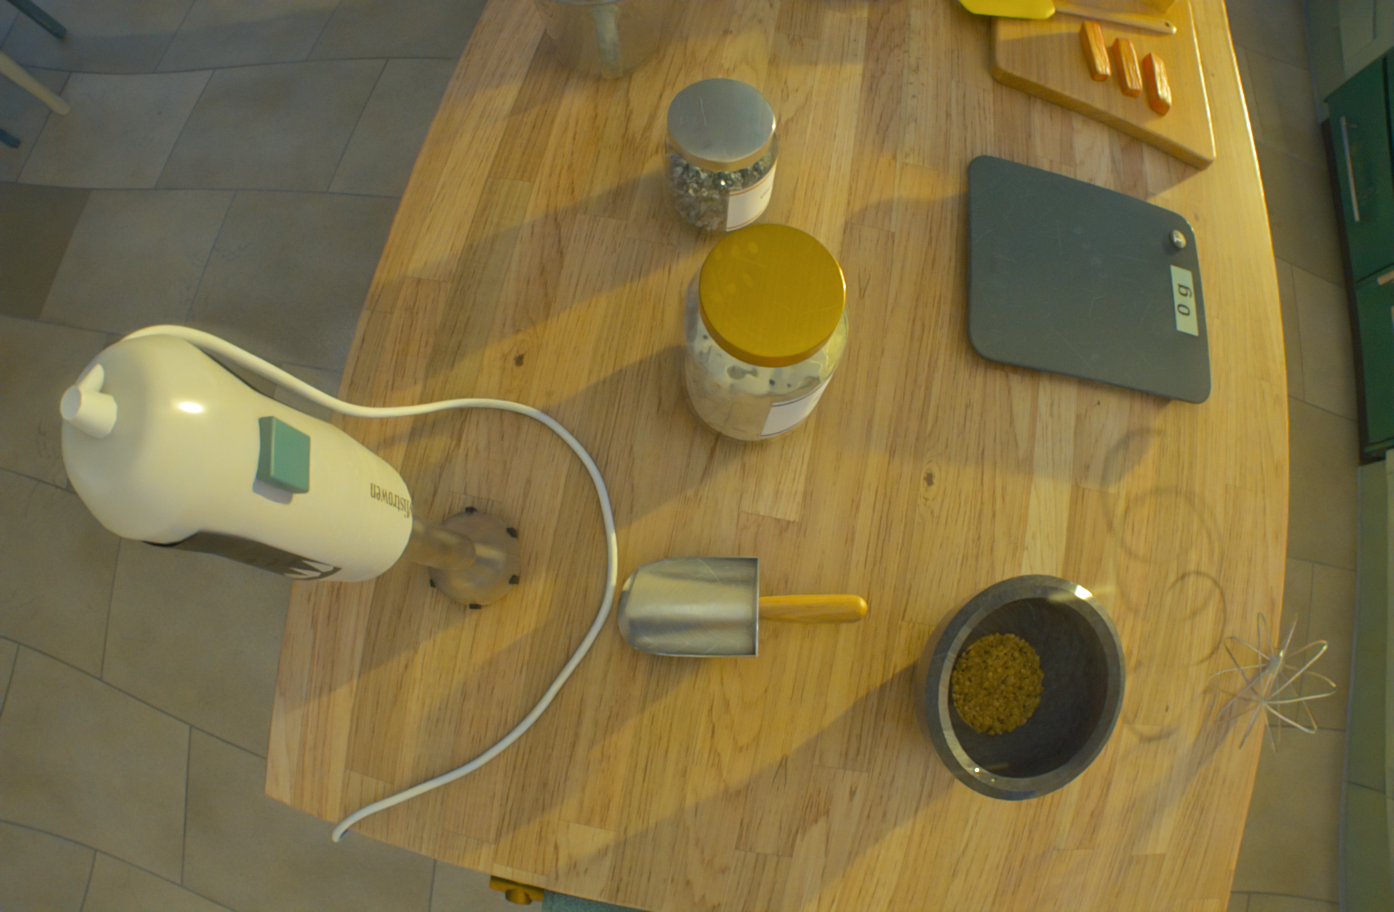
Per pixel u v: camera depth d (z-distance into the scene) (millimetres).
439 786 508
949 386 568
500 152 603
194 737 1355
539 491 550
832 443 558
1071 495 553
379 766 509
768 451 557
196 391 169
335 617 530
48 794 1308
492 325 573
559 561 540
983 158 588
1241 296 592
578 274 581
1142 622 534
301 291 1546
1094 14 619
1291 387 1538
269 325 1531
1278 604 536
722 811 508
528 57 623
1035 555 544
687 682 526
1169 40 628
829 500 551
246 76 1677
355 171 1605
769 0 639
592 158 601
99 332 1533
